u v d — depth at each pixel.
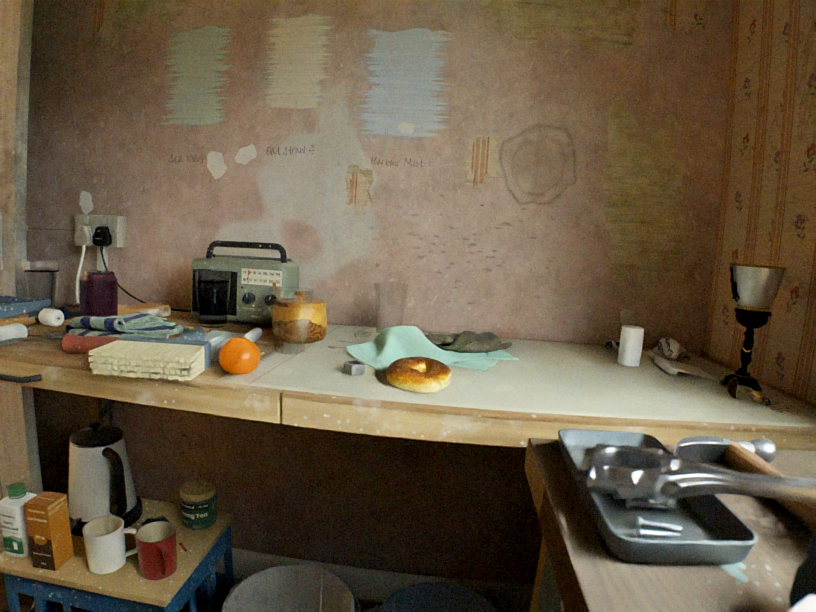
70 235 1.198
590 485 0.328
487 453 1.181
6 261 1.029
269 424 1.217
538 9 1.038
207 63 1.112
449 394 0.641
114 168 1.165
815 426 0.561
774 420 0.582
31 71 1.150
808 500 0.288
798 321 0.766
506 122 1.079
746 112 0.949
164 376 0.585
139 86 1.132
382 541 1.235
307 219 1.142
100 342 0.665
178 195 1.160
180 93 1.126
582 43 1.040
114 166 1.164
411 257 1.135
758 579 0.264
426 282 1.139
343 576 1.245
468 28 1.056
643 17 1.020
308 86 1.101
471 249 1.122
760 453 0.433
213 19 1.097
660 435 0.562
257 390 0.594
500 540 1.209
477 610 0.967
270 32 1.091
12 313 0.817
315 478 1.226
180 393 0.604
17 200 1.015
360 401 0.586
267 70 1.104
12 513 0.827
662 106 1.044
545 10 1.037
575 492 0.379
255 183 1.141
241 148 1.133
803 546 0.298
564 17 1.035
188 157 1.146
